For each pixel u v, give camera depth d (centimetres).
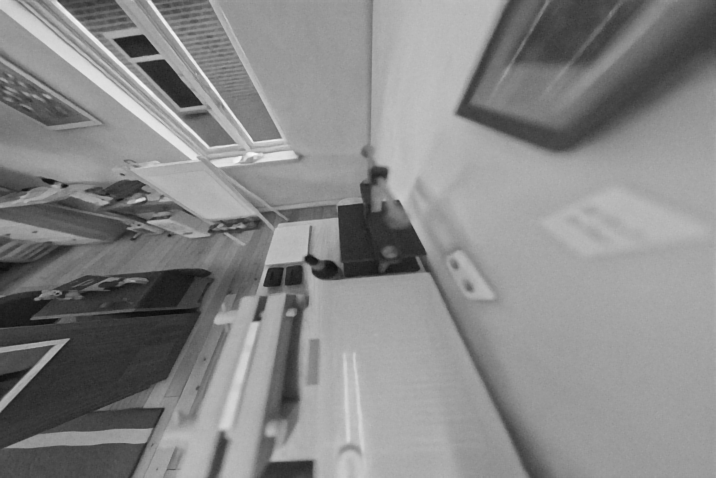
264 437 26.1
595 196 15.1
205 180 100.4
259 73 87.6
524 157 20.6
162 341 102.8
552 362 21.3
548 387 22.4
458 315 42.4
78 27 78.0
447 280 45.0
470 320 37.6
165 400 94.9
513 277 24.9
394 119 66.1
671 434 13.2
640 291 13.6
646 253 13.0
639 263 13.4
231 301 133.1
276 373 31.8
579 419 19.4
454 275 37.8
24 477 79.8
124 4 73.2
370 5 69.9
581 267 17.0
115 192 133.1
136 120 104.2
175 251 179.4
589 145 15.0
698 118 10.3
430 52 35.9
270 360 31.5
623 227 13.8
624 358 15.0
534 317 22.7
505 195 24.0
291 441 32.4
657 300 12.8
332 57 83.9
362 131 122.2
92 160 128.0
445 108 34.0
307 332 45.5
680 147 11.0
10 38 71.0
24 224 149.8
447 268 44.0
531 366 24.4
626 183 13.4
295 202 201.2
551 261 19.6
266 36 75.8
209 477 23.5
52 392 66.1
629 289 14.1
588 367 17.7
